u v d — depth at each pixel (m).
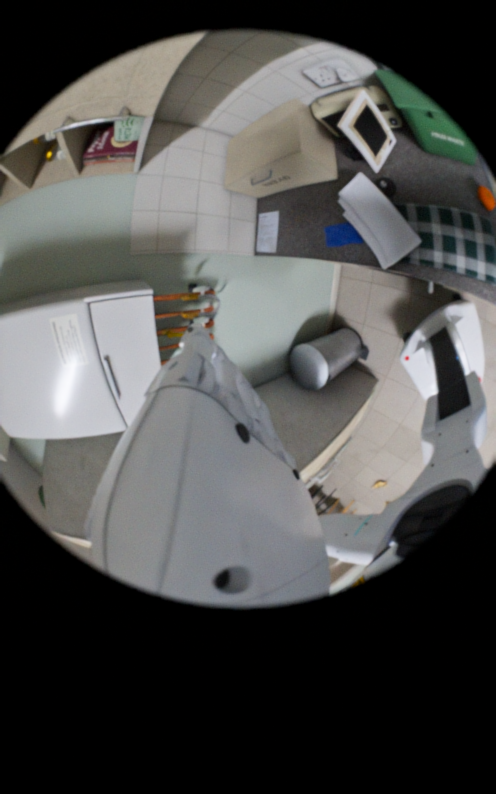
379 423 1.078
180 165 0.510
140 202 0.490
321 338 1.129
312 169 0.387
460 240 0.159
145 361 0.393
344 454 1.353
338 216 0.452
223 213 0.681
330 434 0.720
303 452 0.638
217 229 0.691
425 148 0.114
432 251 0.240
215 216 0.667
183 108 0.318
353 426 1.055
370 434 1.138
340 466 1.374
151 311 0.373
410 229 0.252
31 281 0.320
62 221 0.342
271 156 0.386
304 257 0.597
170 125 0.400
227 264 0.776
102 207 0.421
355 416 0.813
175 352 0.753
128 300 0.336
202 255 0.700
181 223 0.603
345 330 1.273
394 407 0.978
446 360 0.338
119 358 0.353
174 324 0.717
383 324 1.076
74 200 0.342
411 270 0.308
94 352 0.314
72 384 0.286
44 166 0.167
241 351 0.967
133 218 0.498
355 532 0.077
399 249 0.295
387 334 1.053
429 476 0.081
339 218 0.452
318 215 0.511
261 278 0.904
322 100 0.196
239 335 0.928
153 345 0.396
